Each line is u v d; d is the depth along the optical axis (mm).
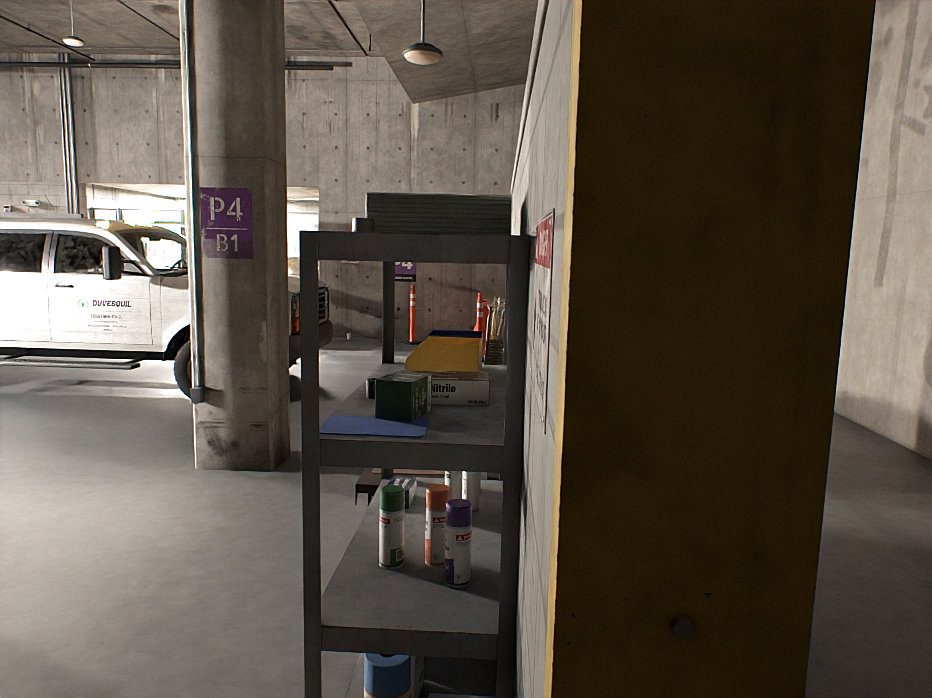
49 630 3095
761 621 541
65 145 12917
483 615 1508
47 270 7370
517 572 1407
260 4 4828
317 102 12570
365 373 9535
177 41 11739
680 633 540
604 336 515
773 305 506
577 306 513
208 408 5270
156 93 12694
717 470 526
